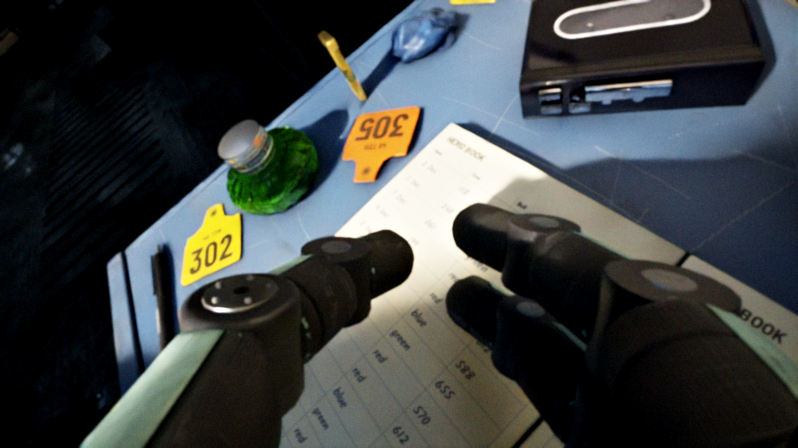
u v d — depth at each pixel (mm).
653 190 186
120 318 293
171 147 2347
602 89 197
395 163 265
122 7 3313
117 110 3065
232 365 64
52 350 1778
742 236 161
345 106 323
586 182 202
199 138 2261
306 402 188
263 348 74
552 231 101
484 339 125
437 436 157
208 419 54
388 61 332
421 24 298
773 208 161
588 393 82
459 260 194
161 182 2174
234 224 297
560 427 88
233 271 274
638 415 51
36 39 6220
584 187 201
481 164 220
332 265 110
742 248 159
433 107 279
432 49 305
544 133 229
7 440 1593
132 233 2033
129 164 2462
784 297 144
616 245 168
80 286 1960
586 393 82
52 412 1563
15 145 3766
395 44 312
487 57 284
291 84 2154
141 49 3573
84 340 1719
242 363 66
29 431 1561
